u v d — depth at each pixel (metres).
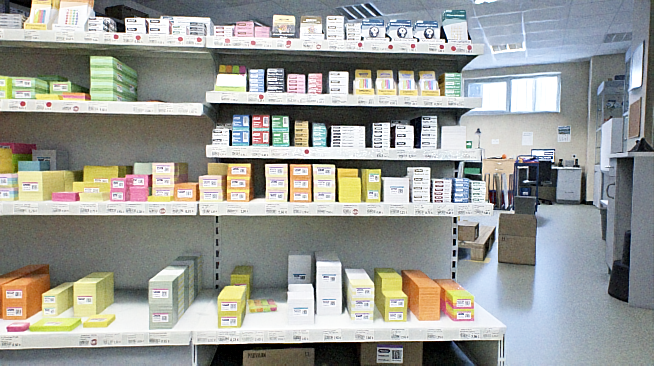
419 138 1.790
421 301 1.602
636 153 2.578
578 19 6.781
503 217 4.025
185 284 1.672
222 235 1.973
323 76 1.972
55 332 1.470
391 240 2.025
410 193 1.684
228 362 1.825
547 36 7.683
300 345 1.870
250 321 1.580
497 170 9.766
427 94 1.757
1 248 1.914
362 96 1.712
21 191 1.551
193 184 1.617
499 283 3.074
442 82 1.800
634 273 2.603
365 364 1.762
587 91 9.506
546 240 4.830
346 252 2.014
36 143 1.904
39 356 1.470
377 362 1.760
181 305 1.614
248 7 6.374
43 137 1.905
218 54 1.921
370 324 1.564
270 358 1.645
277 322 1.573
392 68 1.991
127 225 1.944
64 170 1.773
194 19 1.813
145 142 1.934
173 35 1.655
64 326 1.473
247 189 1.602
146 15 5.810
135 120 1.927
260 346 1.972
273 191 1.619
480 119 10.410
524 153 10.049
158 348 1.495
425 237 2.035
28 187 1.552
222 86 1.698
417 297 1.623
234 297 1.519
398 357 1.759
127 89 1.790
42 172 1.556
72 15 1.680
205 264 1.974
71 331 1.478
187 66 1.931
